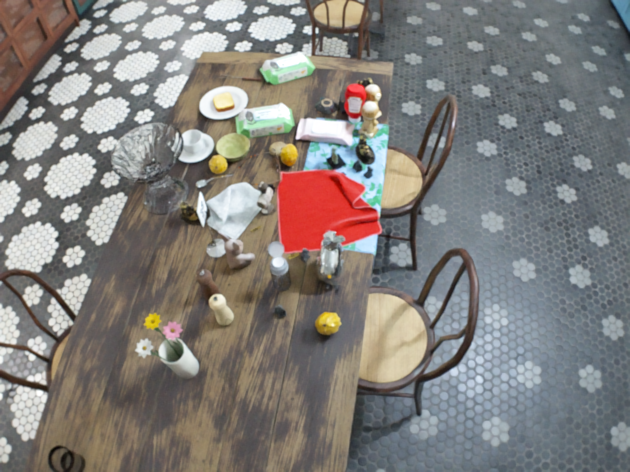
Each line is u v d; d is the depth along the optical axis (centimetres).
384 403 192.5
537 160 265.7
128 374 125.7
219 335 132.2
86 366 127.0
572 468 170.8
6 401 192.2
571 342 202.8
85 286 227.2
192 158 169.0
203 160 169.7
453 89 302.0
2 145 290.8
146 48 342.2
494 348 203.7
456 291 220.5
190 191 161.8
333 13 277.6
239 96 187.1
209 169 167.2
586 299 214.6
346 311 135.3
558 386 191.7
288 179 163.2
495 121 284.4
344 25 264.5
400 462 178.3
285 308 136.4
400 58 321.7
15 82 306.8
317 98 186.6
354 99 167.9
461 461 177.0
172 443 115.0
